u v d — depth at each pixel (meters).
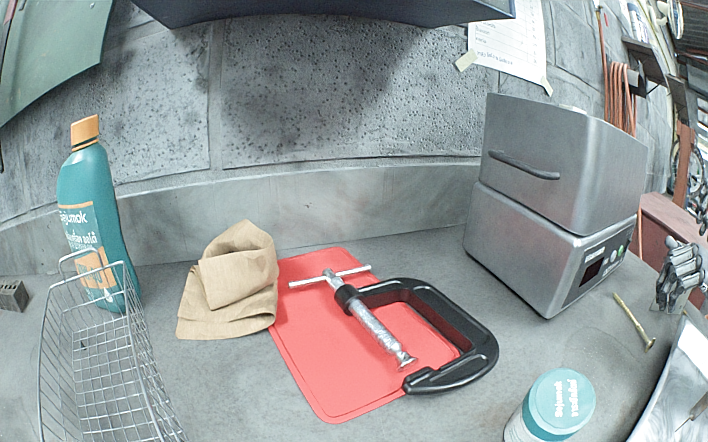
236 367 0.215
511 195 0.295
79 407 0.101
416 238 0.440
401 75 0.360
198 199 0.330
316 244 0.411
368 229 0.430
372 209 0.419
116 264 0.206
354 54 0.329
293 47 0.302
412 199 0.436
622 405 0.127
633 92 0.490
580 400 0.119
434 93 0.385
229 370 0.211
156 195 0.306
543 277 0.258
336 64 0.328
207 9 0.201
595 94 0.525
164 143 0.292
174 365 0.200
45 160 0.200
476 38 0.365
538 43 0.401
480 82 0.401
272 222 0.377
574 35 0.426
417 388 0.189
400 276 0.353
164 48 0.240
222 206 0.345
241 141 0.327
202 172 0.327
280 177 0.358
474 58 0.377
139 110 0.260
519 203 0.292
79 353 0.159
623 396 0.136
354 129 0.370
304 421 0.176
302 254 0.385
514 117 0.269
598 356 0.200
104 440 0.089
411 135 0.400
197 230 0.344
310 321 0.275
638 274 0.322
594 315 0.260
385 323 0.277
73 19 0.116
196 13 0.203
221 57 0.278
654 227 0.516
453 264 0.378
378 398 0.197
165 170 0.305
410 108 0.383
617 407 0.129
